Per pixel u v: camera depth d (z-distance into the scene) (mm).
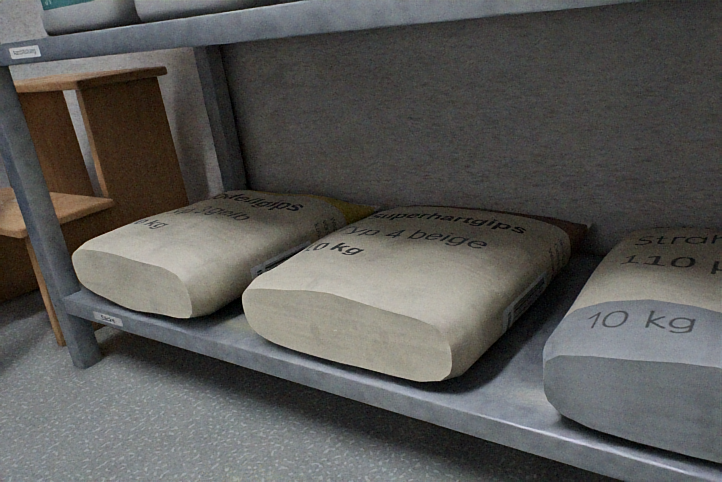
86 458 830
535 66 910
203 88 1229
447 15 479
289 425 848
